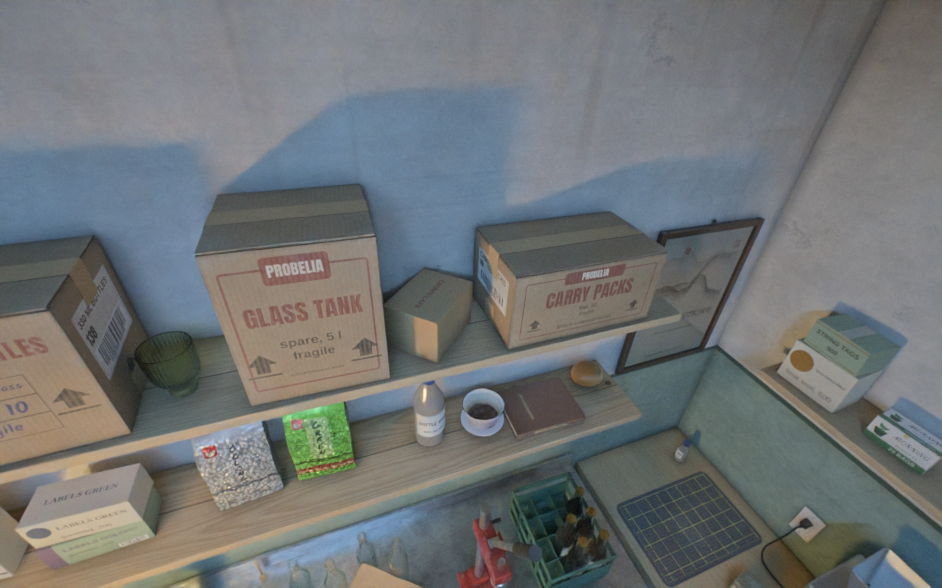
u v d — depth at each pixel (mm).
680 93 953
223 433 855
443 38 718
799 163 1238
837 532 1346
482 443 1113
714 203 1198
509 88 806
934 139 986
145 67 599
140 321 793
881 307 1136
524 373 1308
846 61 1083
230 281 589
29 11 530
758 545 1513
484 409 1171
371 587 1271
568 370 1353
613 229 957
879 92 1064
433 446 1097
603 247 885
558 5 755
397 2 666
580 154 946
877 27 1046
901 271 1084
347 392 763
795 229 1308
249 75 648
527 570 1380
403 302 824
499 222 968
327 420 930
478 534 1133
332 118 724
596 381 1257
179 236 737
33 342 540
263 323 643
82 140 618
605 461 1765
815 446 1364
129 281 748
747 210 1270
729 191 1194
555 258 835
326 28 651
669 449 1829
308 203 698
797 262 1320
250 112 675
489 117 824
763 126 1103
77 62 572
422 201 870
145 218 703
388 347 865
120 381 665
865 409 1173
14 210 634
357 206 694
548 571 1243
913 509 1147
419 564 1378
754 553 1490
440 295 850
